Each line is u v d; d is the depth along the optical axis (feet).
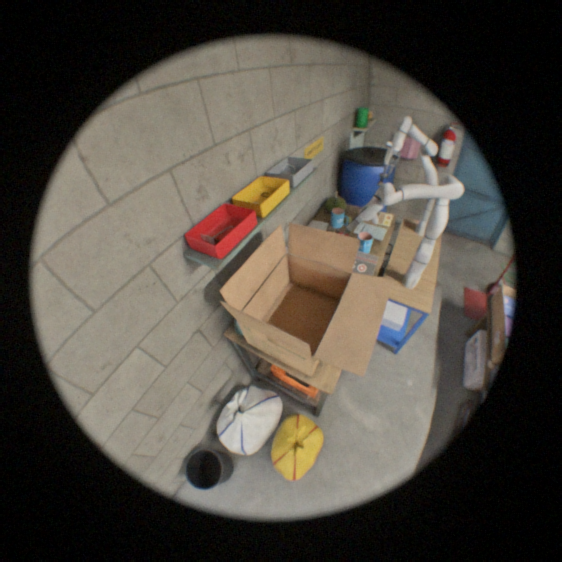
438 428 4.335
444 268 7.566
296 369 3.139
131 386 2.333
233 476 4.311
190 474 3.800
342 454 4.389
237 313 2.510
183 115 1.849
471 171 6.772
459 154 6.451
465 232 8.439
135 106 1.456
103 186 1.505
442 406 4.657
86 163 1.332
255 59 2.256
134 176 1.691
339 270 3.349
